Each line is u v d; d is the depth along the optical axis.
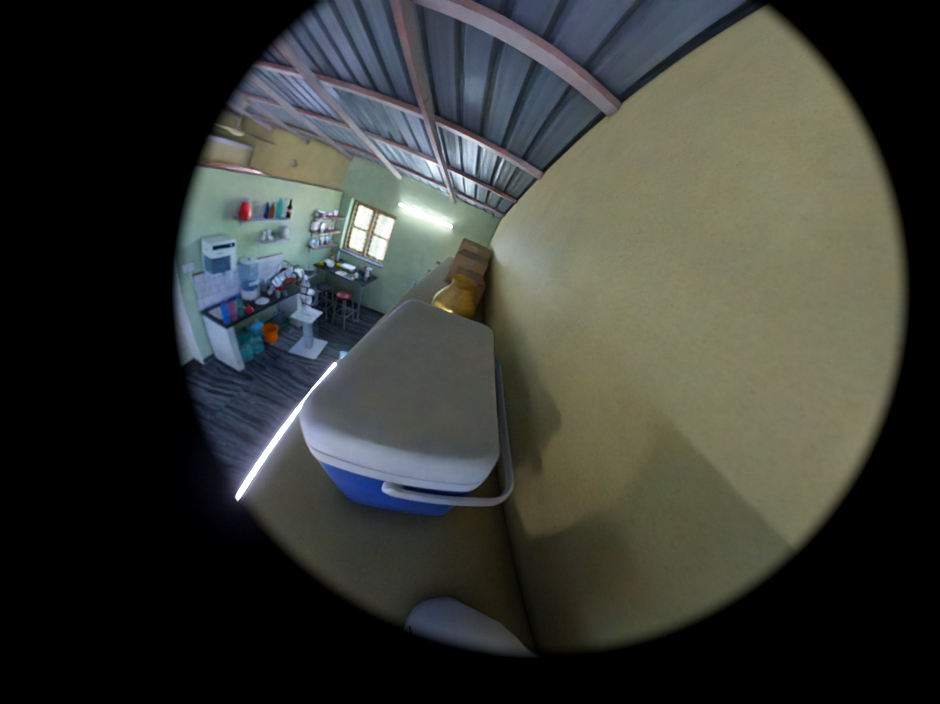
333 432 0.095
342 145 1.651
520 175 1.557
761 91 0.102
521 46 0.385
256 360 0.903
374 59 0.443
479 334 0.418
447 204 3.071
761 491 0.051
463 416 0.204
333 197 2.056
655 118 0.326
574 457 0.222
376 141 1.519
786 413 0.065
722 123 0.167
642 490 0.127
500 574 0.143
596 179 0.502
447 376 0.254
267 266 1.172
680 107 0.255
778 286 0.099
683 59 0.260
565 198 0.679
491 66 0.535
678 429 0.135
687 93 0.240
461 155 1.520
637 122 0.395
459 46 0.436
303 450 0.155
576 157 0.771
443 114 0.934
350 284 2.864
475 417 0.212
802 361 0.068
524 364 0.477
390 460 0.115
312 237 1.916
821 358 0.056
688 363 0.157
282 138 1.261
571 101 0.639
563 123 0.791
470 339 0.380
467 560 0.152
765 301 0.107
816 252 0.071
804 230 0.081
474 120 0.953
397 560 0.103
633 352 0.224
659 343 0.197
